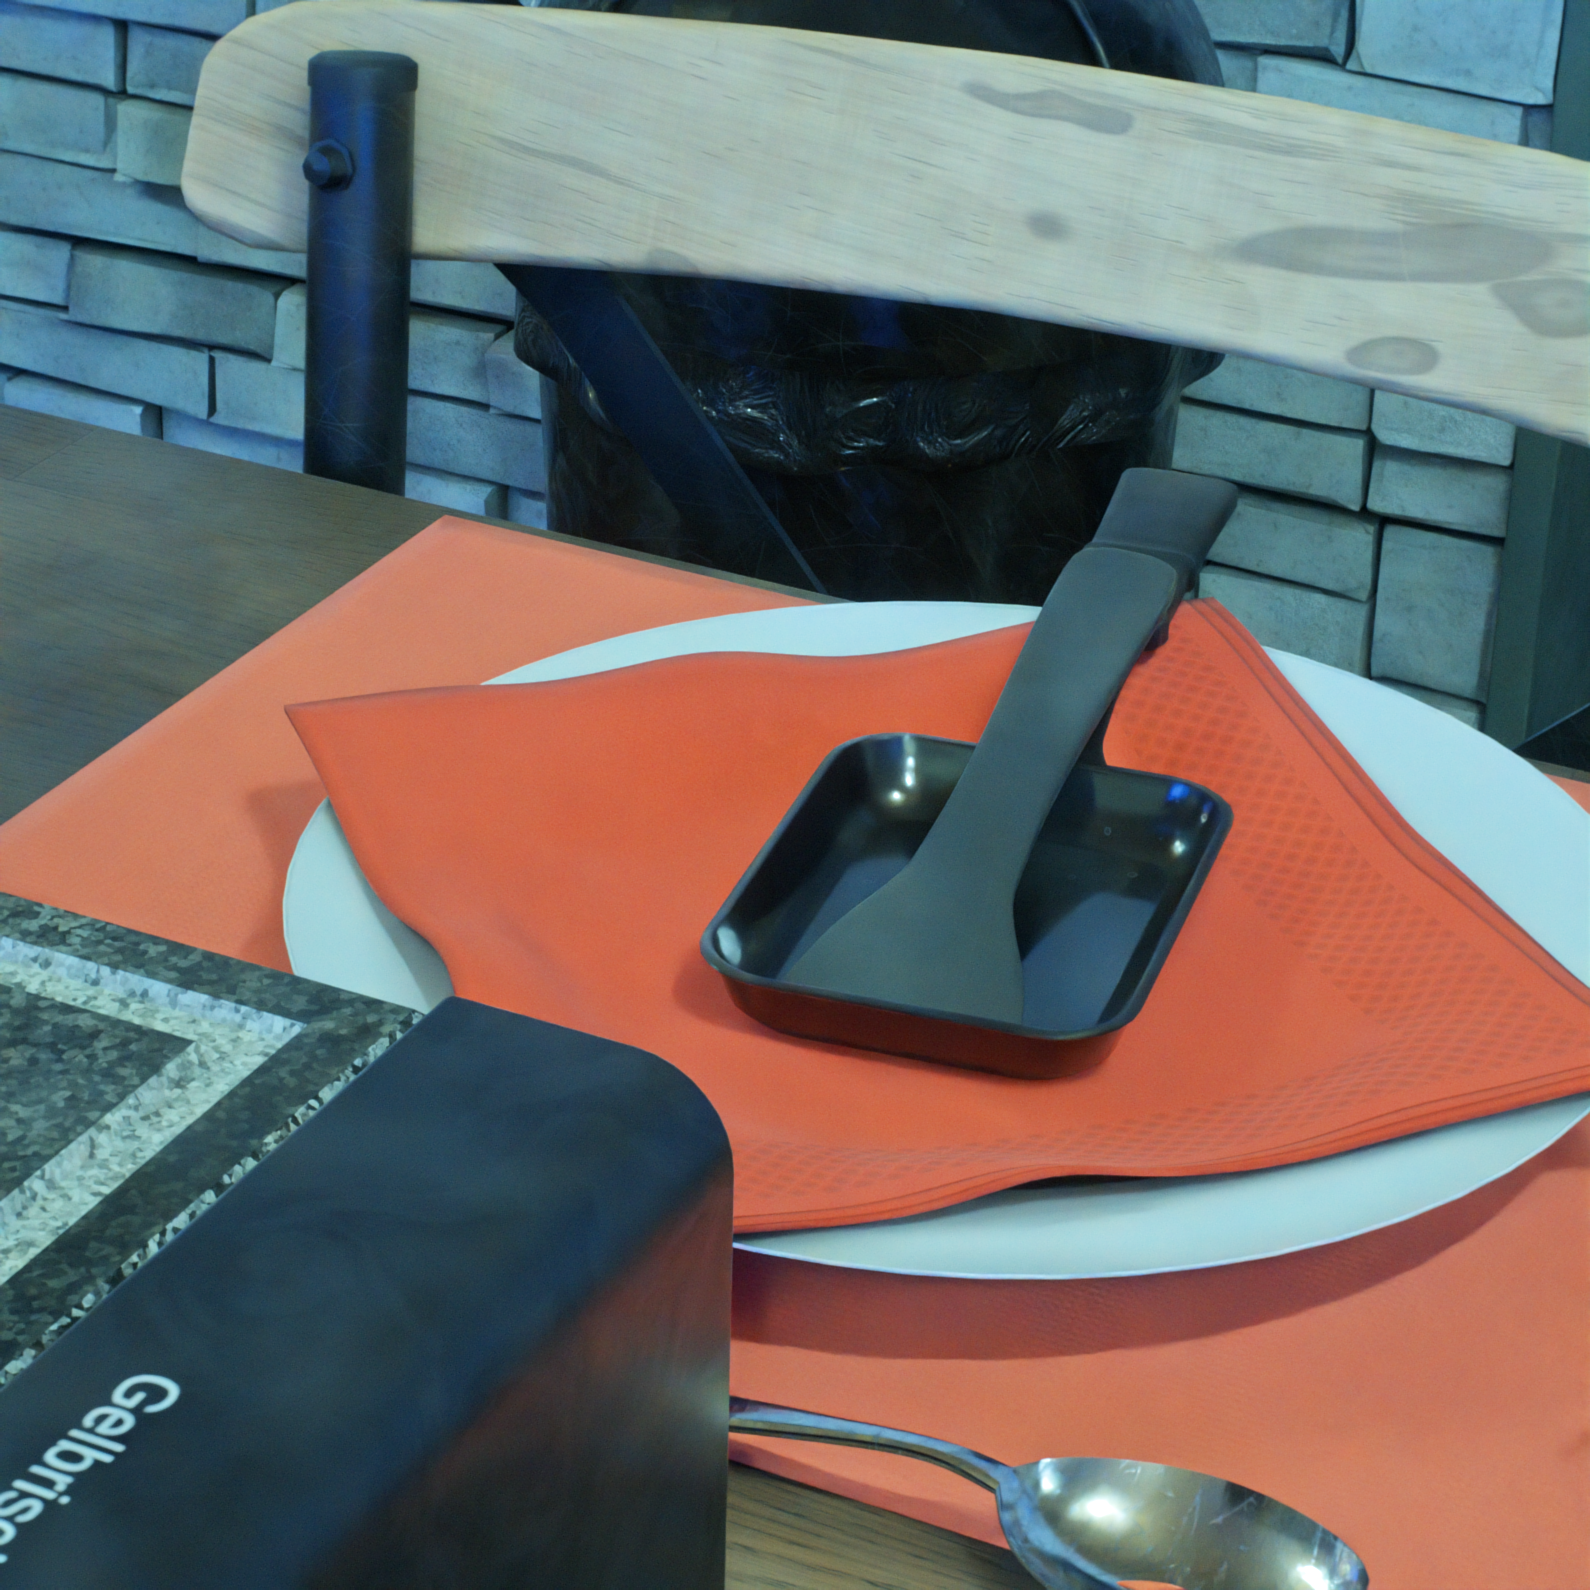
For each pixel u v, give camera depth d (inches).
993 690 35.75
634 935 32.67
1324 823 34.22
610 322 42.96
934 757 34.55
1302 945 32.90
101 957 24.17
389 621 38.57
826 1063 31.22
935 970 32.00
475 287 104.59
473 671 37.73
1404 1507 27.51
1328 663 97.95
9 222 109.57
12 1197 22.04
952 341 79.23
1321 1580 26.45
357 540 40.11
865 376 79.96
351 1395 20.59
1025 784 33.62
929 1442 26.94
